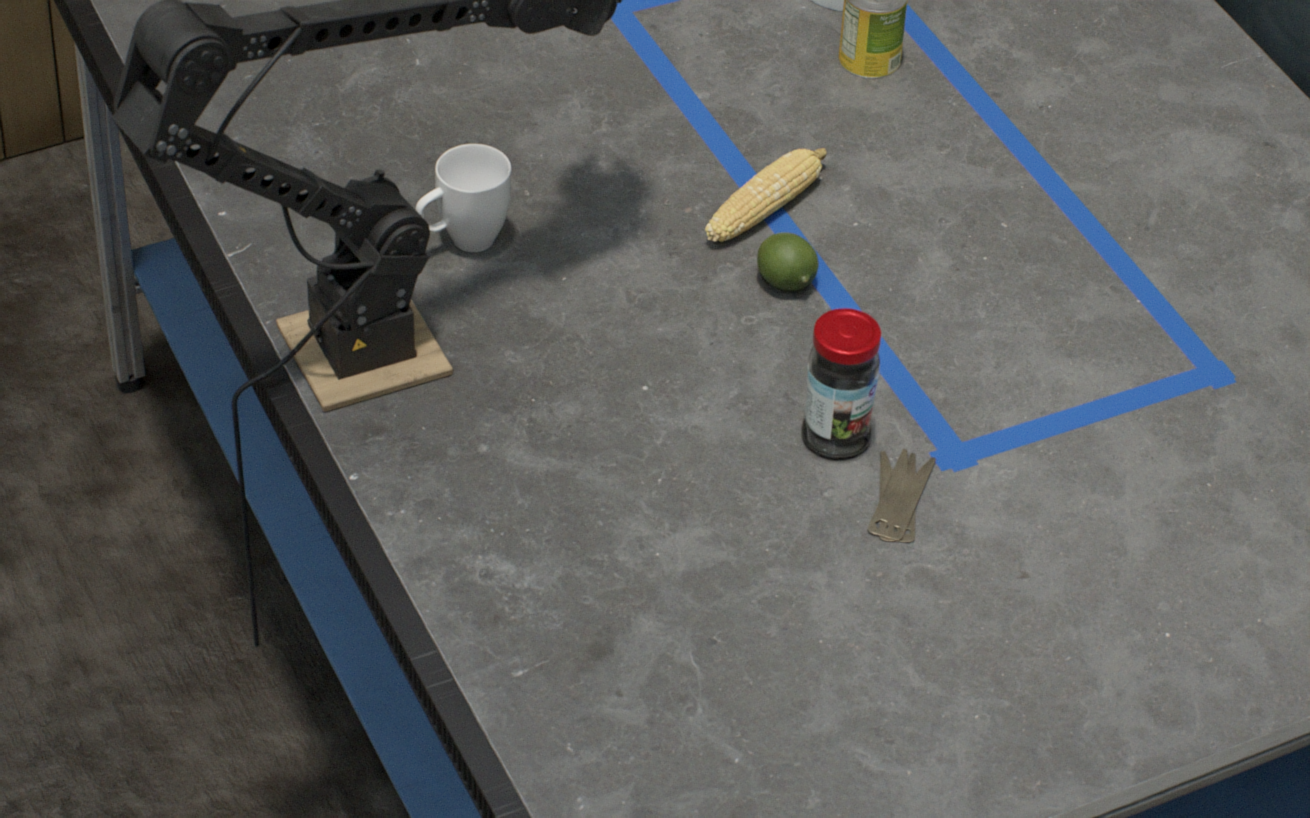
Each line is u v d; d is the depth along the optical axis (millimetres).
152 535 4103
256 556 4084
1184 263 3370
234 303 3260
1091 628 2969
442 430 3130
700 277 3317
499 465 3097
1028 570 3022
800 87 3567
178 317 4074
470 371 3195
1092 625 2972
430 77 3552
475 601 2962
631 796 2795
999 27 3671
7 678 3905
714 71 3582
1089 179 3469
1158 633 2968
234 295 3270
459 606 2956
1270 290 3344
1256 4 3756
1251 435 3175
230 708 3889
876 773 2827
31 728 3847
